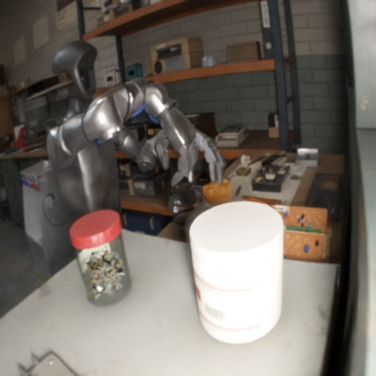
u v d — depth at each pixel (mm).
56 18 2864
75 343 309
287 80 1849
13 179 3171
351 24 373
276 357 258
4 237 3307
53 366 244
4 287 2290
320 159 1148
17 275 2466
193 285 384
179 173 706
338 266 357
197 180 2098
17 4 3267
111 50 2568
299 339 270
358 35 372
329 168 1045
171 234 817
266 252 259
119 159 2755
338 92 1681
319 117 1801
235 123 2149
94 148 763
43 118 3479
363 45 372
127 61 2508
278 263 276
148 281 406
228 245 268
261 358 261
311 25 1650
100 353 295
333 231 676
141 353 292
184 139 673
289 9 1629
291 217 611
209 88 2179
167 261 444
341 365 352
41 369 239
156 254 466
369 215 192
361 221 233
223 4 1874
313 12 1614
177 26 2161
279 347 268
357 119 412
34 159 2739
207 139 856
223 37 2002
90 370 273
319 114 1795
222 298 272
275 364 251
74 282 423
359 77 391
